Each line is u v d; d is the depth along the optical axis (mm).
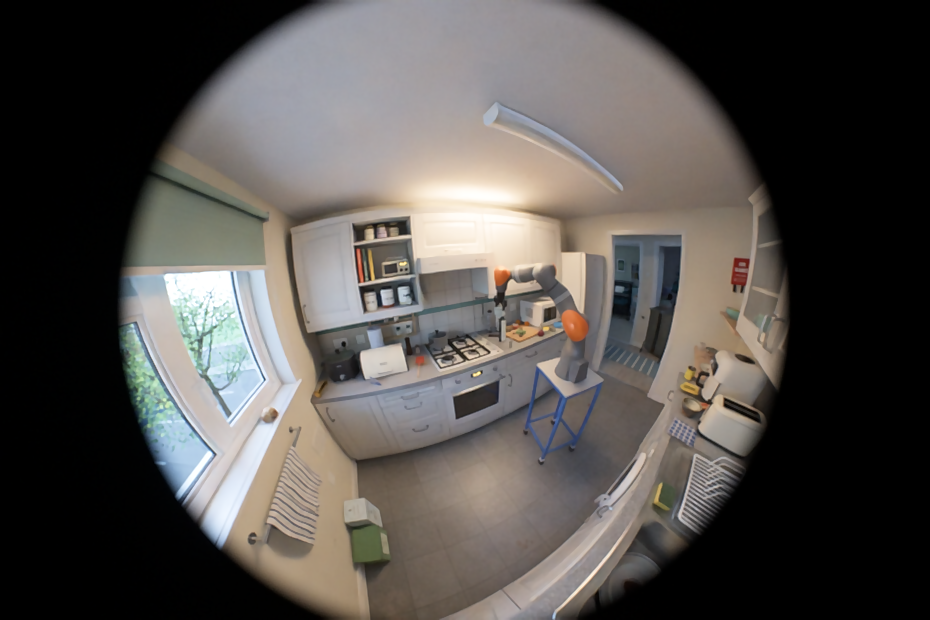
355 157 612
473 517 770
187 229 168
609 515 286
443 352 1601
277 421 514
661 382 1202
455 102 376
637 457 525
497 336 1875
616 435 1109
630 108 220
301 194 753
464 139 622
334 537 381
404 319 1725
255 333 658
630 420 1186
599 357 2160
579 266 1757
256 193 502
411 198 1409
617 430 1157
